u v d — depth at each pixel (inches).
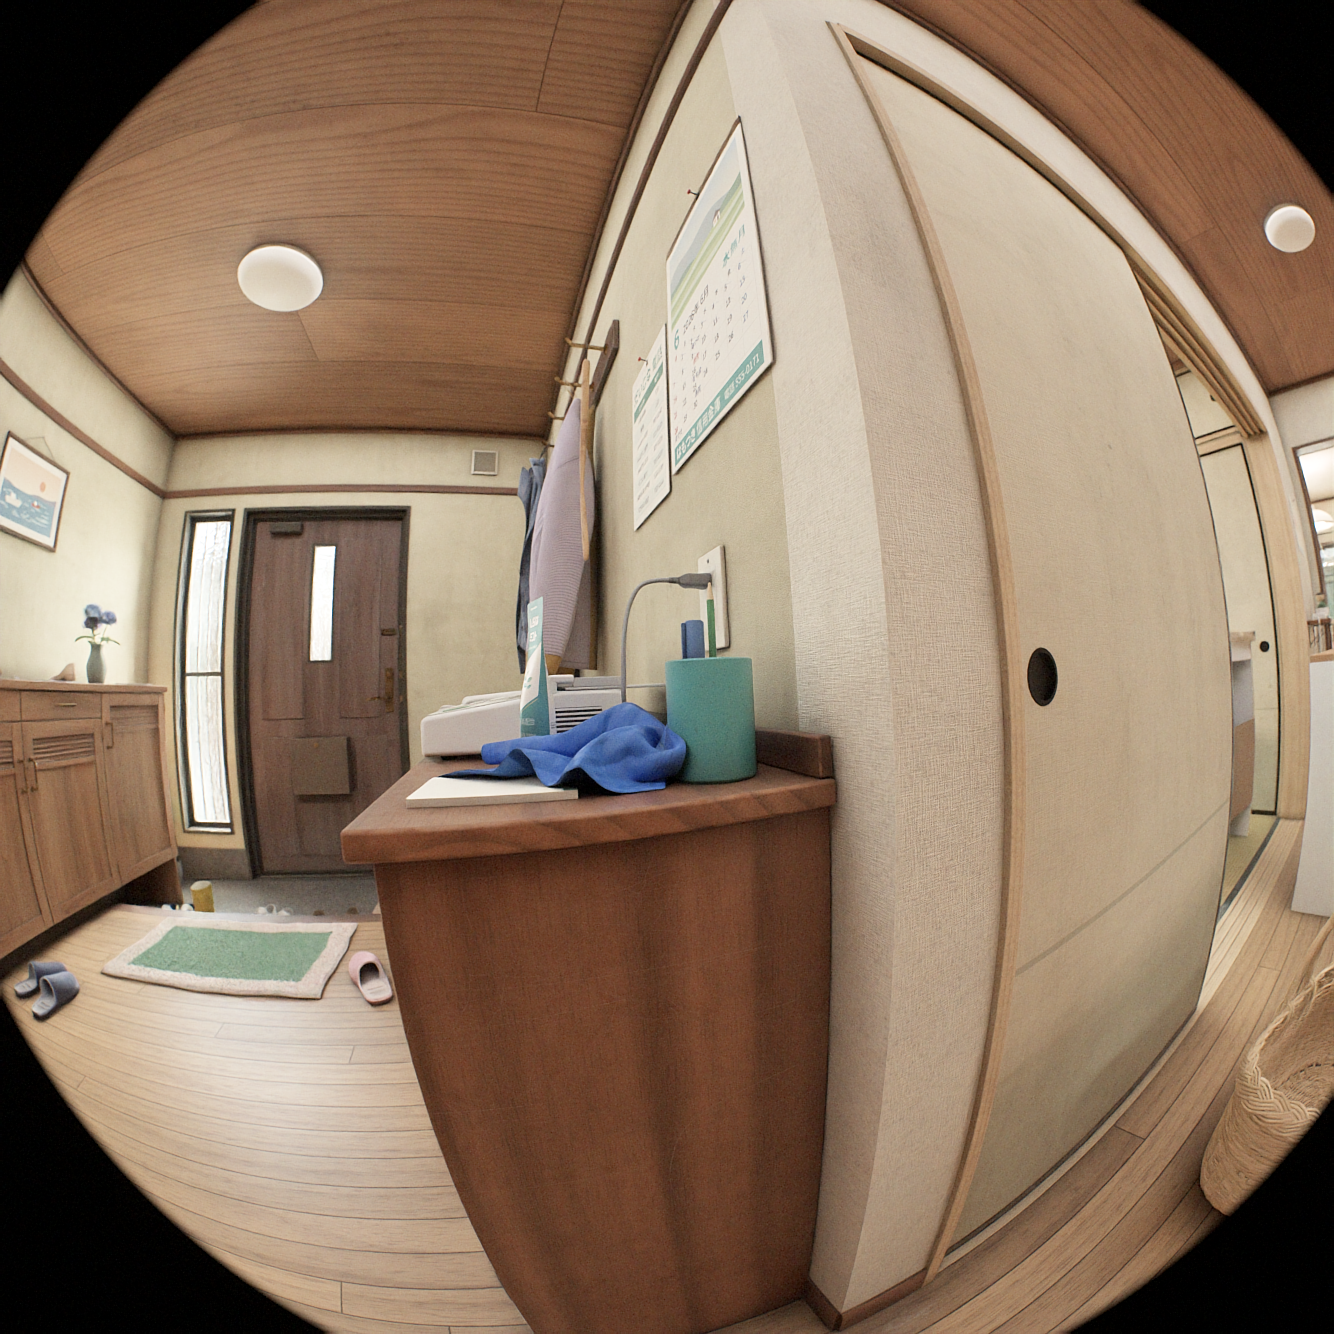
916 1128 12.77
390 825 10.88
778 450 18.30
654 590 33.26
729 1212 12.95
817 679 16.42
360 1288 10.06
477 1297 12.33
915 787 13.29
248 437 87.18
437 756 23.37
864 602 14.17
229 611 84.57
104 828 44.93
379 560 100.30
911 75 20.60
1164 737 22.02
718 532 23.57
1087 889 18.05
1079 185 29.02
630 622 39.37
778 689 18.77
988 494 15.24
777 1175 13.80
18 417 29.47
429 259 55.67
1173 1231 7.88
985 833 14.34
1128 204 37.90
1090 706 18.58
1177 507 25.97
